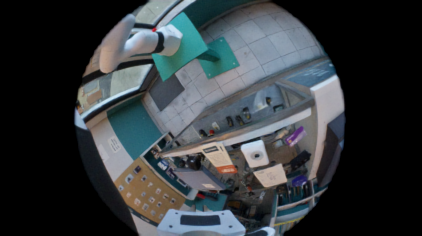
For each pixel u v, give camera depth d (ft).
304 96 0.735
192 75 4.165
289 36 1.710
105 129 3.383
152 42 0.821
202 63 3.695
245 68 3.247
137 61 2.588
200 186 2.072
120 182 2.975
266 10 1.348
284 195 3.217
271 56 2.591
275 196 3.598
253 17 1.876
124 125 4.660
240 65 3.259
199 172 1.666
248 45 2.720
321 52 1.042
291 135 0.843
